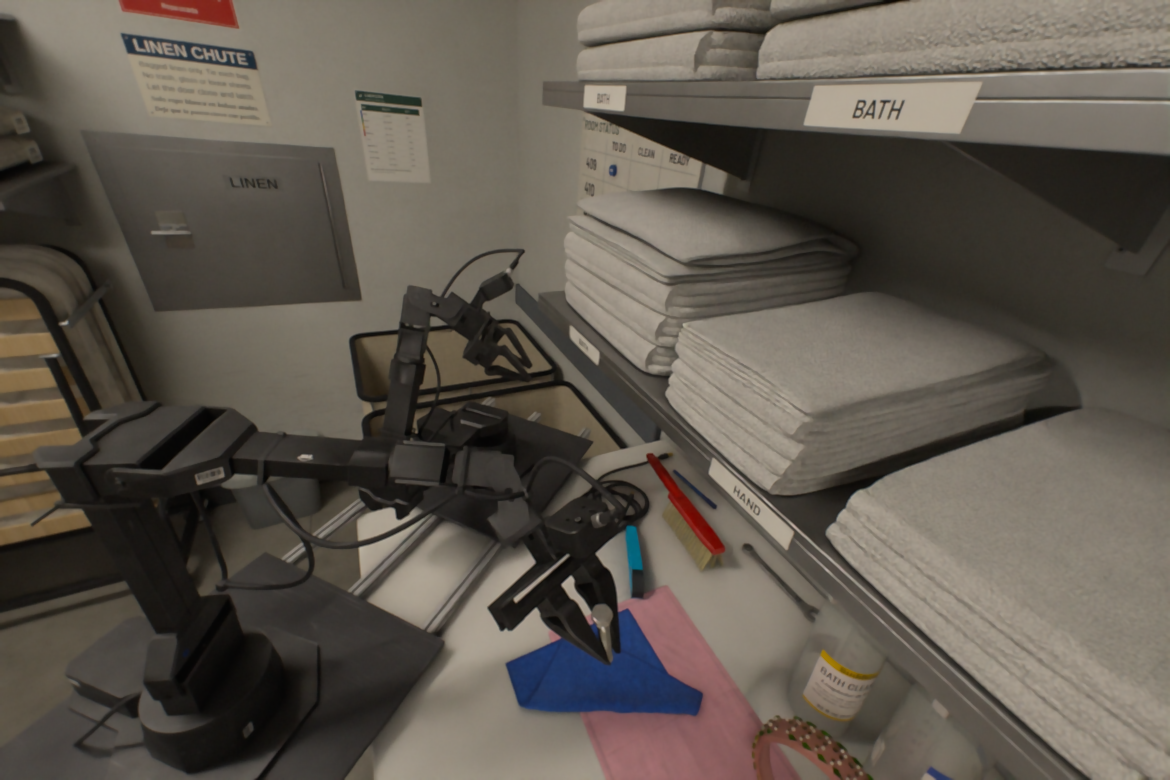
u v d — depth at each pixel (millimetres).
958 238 660
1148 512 398
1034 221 594
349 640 762
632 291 678
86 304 1488
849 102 343
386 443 506
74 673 661
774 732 614
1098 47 256
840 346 528
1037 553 351
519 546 963
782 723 620
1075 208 439
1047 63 273
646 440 1408
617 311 722
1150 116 230
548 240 1899
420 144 1888
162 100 1569
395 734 685
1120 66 252
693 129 857
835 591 415
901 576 370
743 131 901
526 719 708
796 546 444
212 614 613
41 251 1452
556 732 697
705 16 491
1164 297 517
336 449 491
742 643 828
